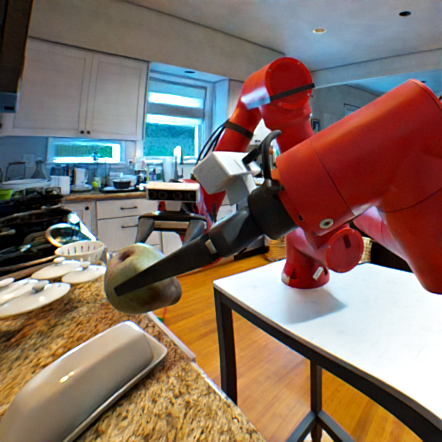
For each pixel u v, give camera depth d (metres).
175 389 0.363
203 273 2.618
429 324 0.535
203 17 2.948
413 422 0.350
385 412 1.083
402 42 3.777
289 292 0.721
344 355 0.453
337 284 0.774
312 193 0.211
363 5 2.774
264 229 0.226
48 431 0.305
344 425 1.032
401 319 0.567
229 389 0.700
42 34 1.833
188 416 0.328
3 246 0.803
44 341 0.455
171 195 0.434
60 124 1.937
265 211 0.226
